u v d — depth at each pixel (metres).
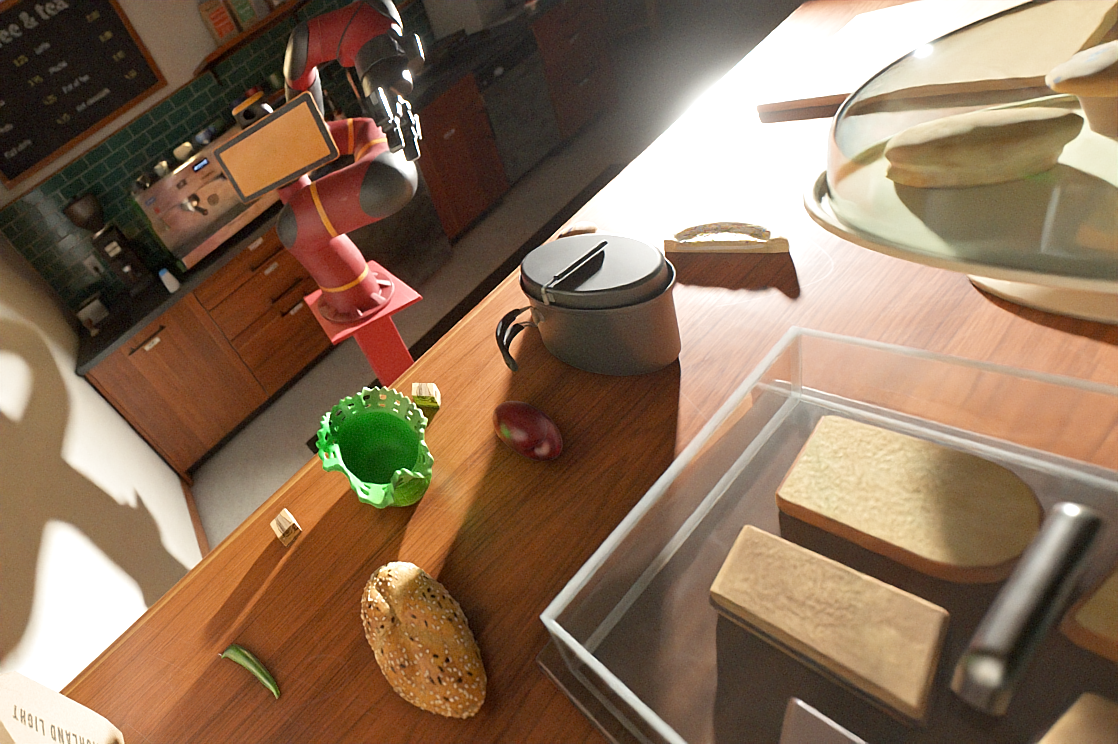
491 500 0.384
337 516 0.456
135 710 0.412
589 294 0.371
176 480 1.649
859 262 0.372
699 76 2.045
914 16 0.547
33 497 0.772
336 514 0.459
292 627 0.393
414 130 0.602
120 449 1.335
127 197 1.906
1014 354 0.279
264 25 1.827
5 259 1.625
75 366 1.498
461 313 1.656
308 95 0.711
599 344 0.395
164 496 1.401
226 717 0.365
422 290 1.919
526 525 0.354
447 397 0.499
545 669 0.274
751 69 0.671
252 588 0.445
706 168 0.558
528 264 0.441
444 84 1.746
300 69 0.723
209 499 1.620
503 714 0.278
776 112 0.568
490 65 1.868
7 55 1.694
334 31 0.656
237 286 1.622
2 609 0.552
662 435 0.351
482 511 0.381
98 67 1.820
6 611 0.555
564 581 0.313
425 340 1.649
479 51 1.845
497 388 0.472
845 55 0.561
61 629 0.618
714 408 0.346
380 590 0.345
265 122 0.763
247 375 1.720
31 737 0.315
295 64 0.718
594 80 2.103
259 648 0.394
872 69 0.516
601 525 0.327
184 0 1.905
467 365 0.520
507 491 0.383
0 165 1.763
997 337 0.289
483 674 0.286
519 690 0.282
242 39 1.790
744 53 1.989
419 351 1.618
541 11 1.850
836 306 0.355
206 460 1.803
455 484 0.413
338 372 1.791
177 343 1.580
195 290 1.563
